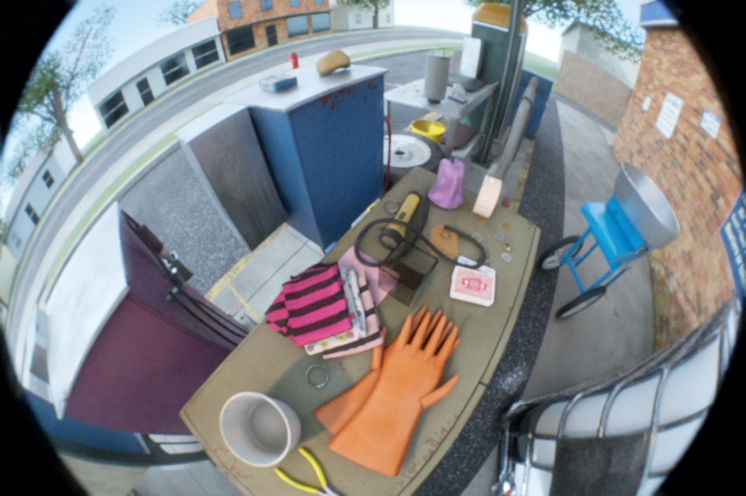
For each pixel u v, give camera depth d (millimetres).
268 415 306
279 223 795
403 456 257
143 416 286
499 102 1604
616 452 152
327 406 319
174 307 409
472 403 317
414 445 280
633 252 624
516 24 996
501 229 538
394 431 281
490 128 1838
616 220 730
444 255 483
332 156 606
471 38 1390
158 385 333
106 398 183
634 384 274
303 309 412
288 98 434
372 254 506
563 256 1206
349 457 255
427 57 988
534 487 388
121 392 228
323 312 404
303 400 331
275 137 507
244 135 498
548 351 1064
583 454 266
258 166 586
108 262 254
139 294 278
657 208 594
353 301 424
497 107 1633
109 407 185
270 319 415
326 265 485
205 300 754
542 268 1335
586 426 343
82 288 214
